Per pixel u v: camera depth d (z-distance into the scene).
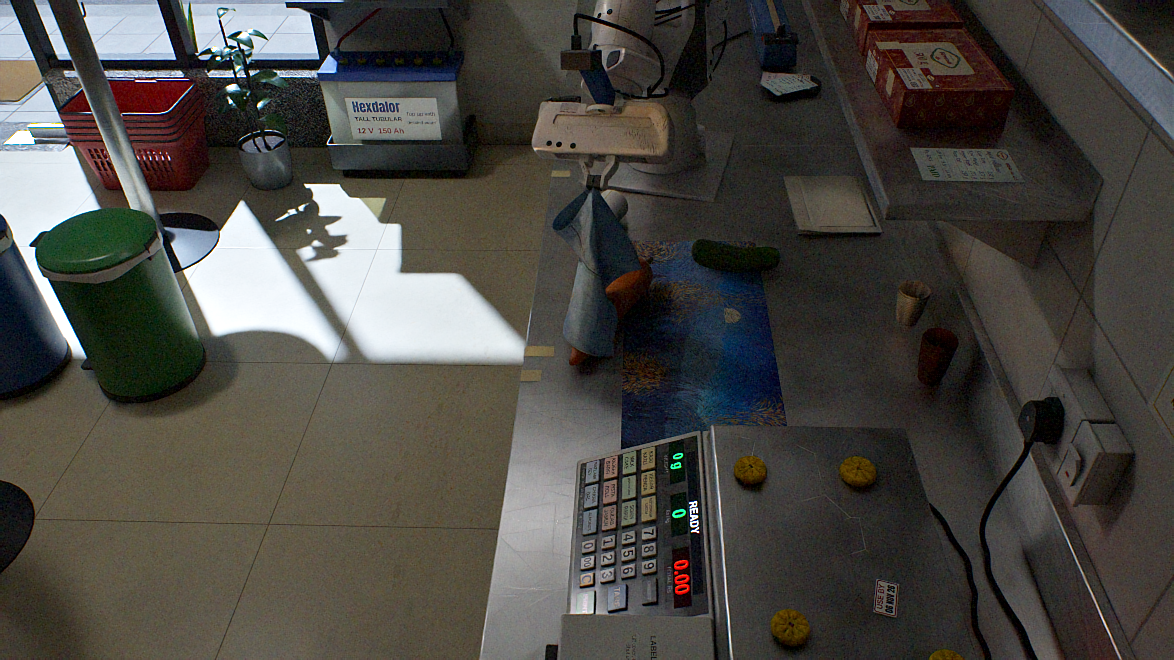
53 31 4.806
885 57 1.145
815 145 1.876
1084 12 0.468
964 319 1.292
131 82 3.488
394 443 2.453
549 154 1.281
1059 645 0.994
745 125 1.949
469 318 2.864
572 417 1.279
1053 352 1.049
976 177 1.006
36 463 2.421
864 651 0.857
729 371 1.343
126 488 2.348
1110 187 0.928
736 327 1.422
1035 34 1.106
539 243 3.181
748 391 1.309
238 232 3.272
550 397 1.311
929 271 1.447
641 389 1.317
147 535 2.230
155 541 2.215
